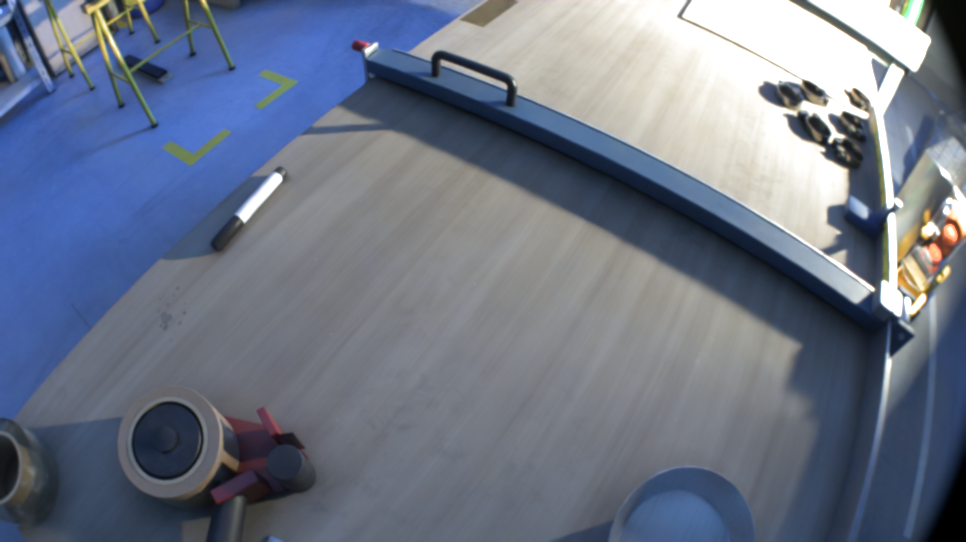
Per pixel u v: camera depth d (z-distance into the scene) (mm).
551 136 650
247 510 430
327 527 422
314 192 648
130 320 551
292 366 515
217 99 2110
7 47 2090
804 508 381
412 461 456
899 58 911
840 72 839
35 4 2178
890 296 447
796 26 952
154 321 550
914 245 1136
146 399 439
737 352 494
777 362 481
